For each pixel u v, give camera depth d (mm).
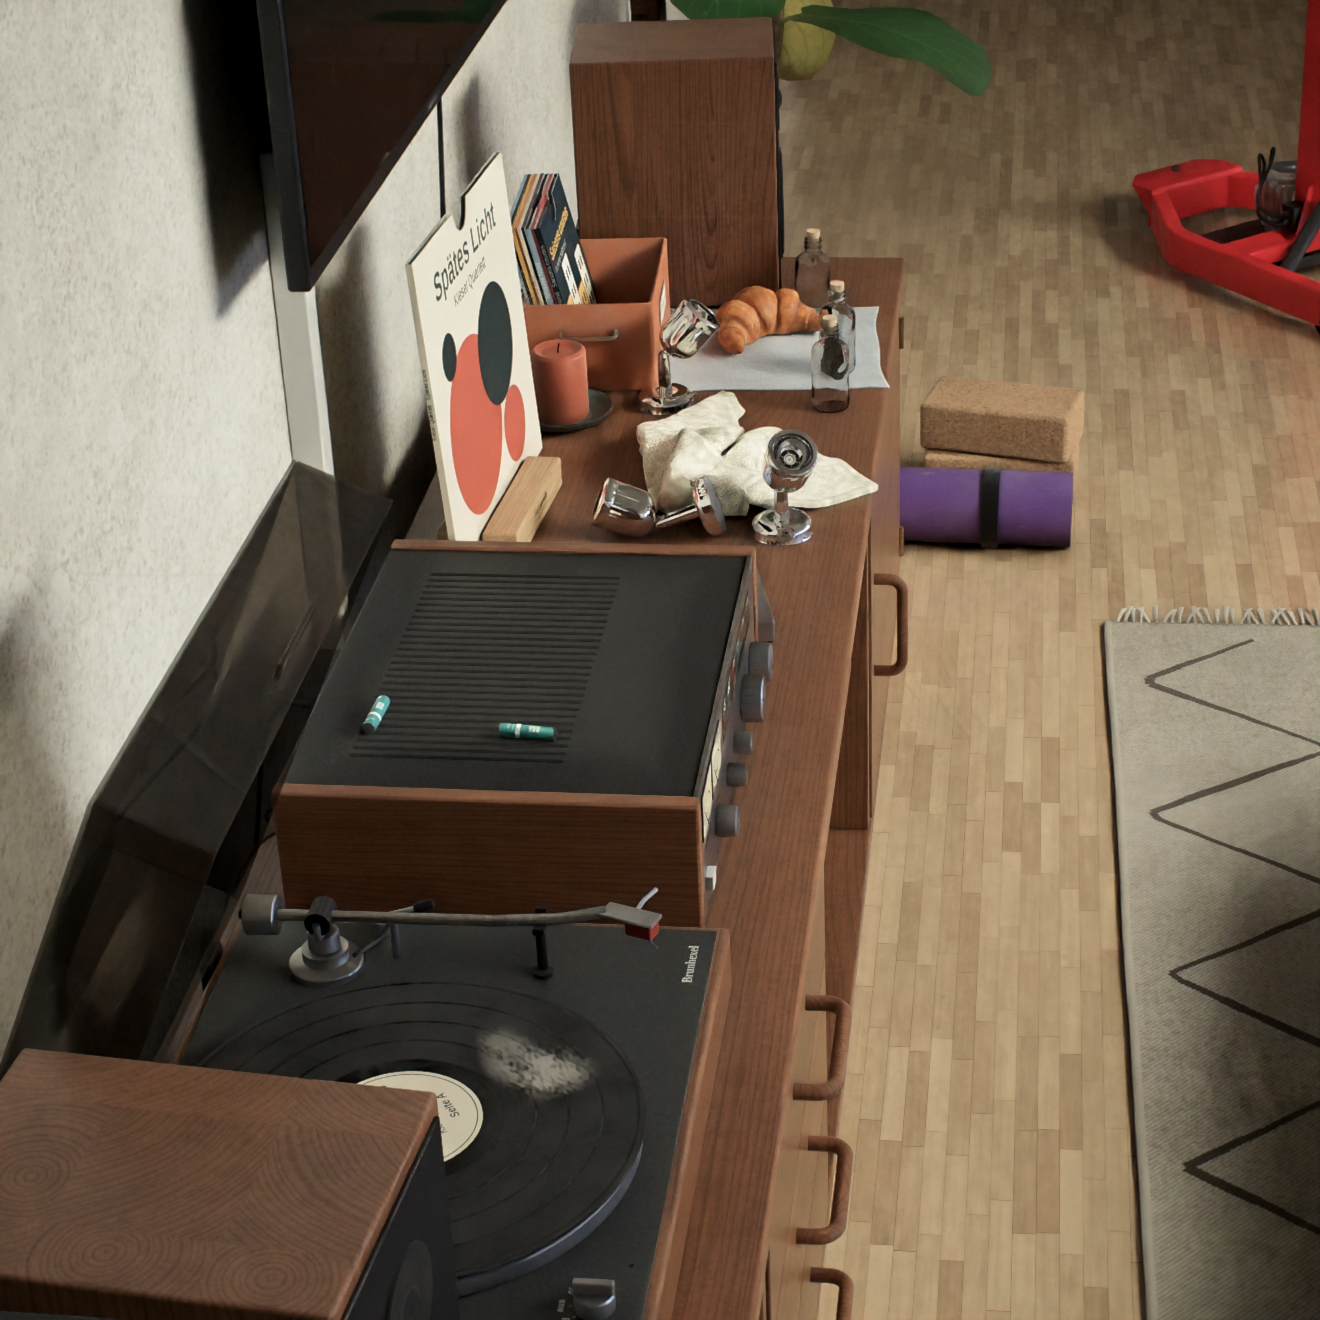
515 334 2662
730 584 2209
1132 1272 2551
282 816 1949
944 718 3494
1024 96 5872
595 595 2201
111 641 1953
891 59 6164
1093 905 3100
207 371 2166
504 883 1952
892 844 3233
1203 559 3865
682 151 3014
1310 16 4650
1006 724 3474
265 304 2326
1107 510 4020
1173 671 3565
